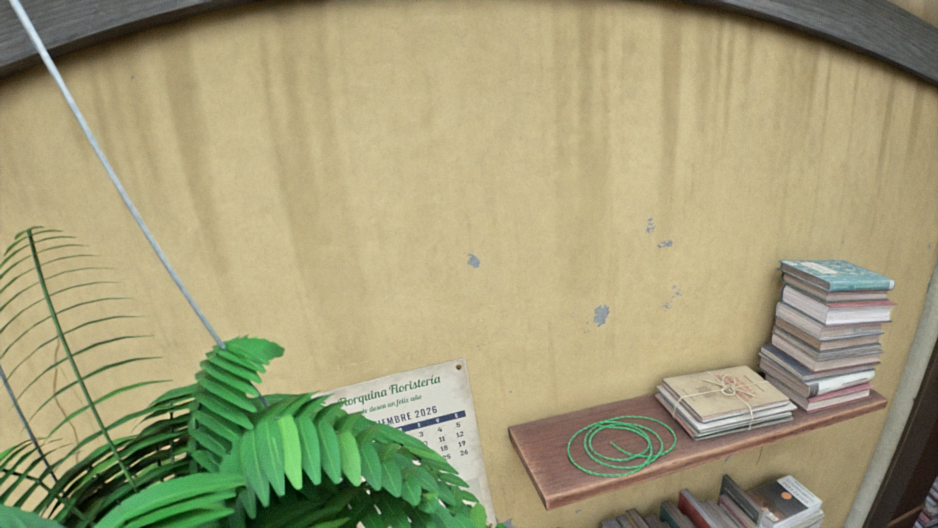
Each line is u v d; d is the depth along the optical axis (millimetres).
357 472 179
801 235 824
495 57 461
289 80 375
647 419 822
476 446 796
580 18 465
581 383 818
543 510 953
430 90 456
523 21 443
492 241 611
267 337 539
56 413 416
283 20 328
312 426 176
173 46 283
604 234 675
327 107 415
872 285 746
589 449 751
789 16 513
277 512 178
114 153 312
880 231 900
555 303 710
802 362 844
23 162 251
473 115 497
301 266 512
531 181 583
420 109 466
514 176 569
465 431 770
